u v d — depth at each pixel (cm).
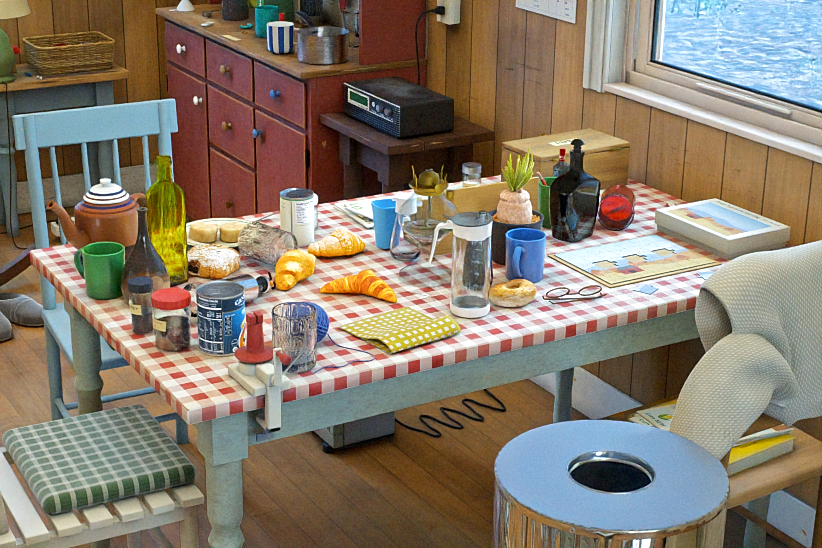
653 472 232.8
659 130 365.5
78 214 301.1
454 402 420.3
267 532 351.1
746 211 331.5
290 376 255.6
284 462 384.7
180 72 529.2
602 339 293.7
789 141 328.9
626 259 312.9
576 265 309.0
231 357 263.0
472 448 393.5
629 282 300.4
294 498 366.8
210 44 500.3
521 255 297.2
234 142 496.2
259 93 471.4
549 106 405.1
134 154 595.5
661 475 231.8
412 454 389.8
